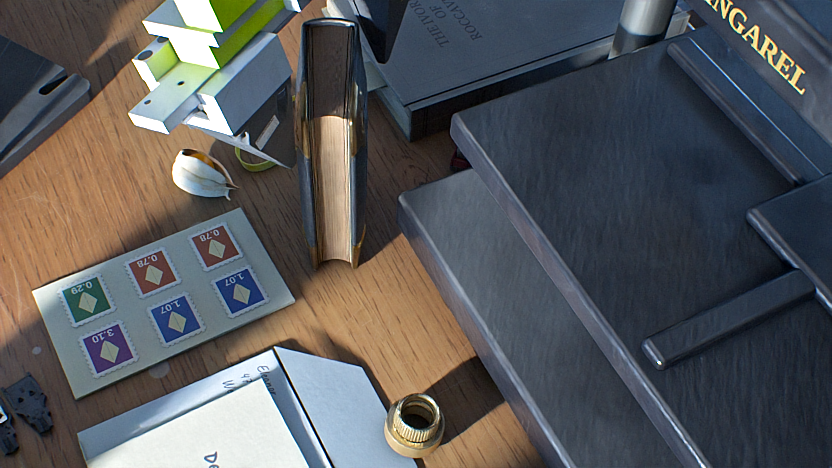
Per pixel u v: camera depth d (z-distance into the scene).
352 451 0.461
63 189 0.556
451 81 0.585
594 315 0.369
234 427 0.461
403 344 0.504
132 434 0.461
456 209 0.511
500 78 0.588
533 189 0.404
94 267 0.521
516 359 0.457
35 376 0.482
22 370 0.484
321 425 0.467
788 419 0.344
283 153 0.431
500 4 0.631
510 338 0.464
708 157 0.420
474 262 0.490
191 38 0.362
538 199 0.401
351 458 0.459
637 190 0.407
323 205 0.488
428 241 0.498
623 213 0.399
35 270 0.521
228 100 0.367
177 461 0.449
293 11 0.409
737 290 0.378
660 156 0.419
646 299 0.373
